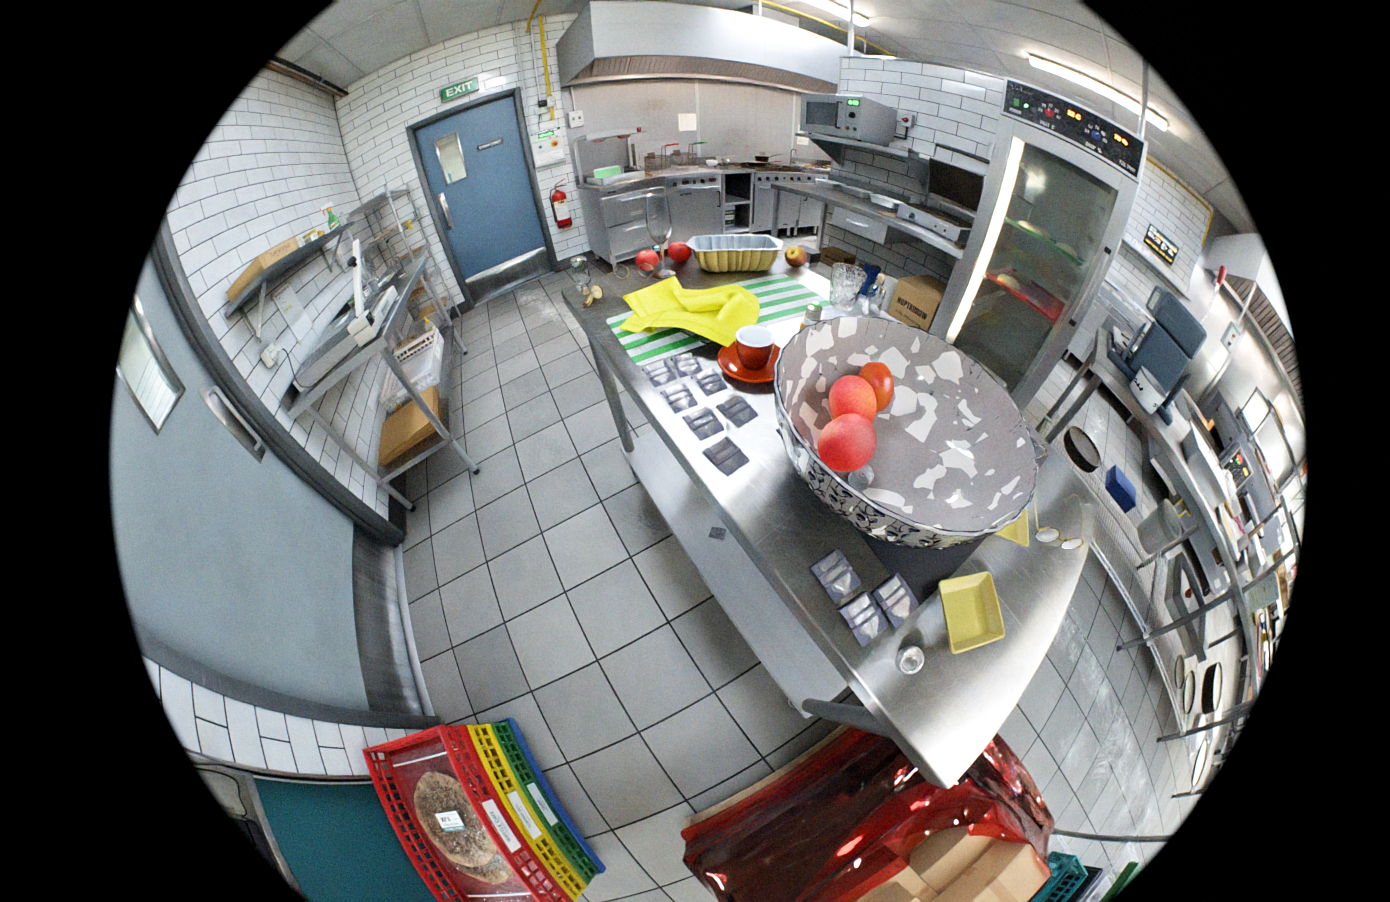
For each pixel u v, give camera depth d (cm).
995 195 74.9
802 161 332.3
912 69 84.7
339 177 84.7
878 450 41.9
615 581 122.6
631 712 93.7
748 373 52.7
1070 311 73.4
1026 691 79.5
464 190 192.2
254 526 39.5
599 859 51.7
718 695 97.6
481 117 145.7
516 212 240.0
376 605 92.3
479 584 119.5
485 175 193.5
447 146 390.6
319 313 89.4
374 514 111.3
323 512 80.5
